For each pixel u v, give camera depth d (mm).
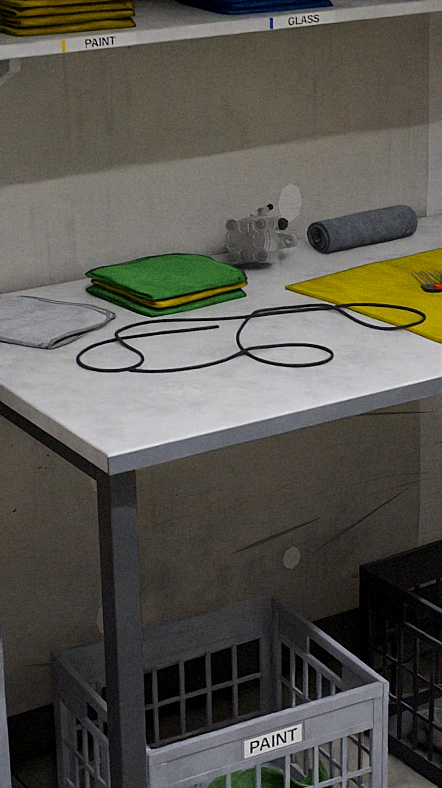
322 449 3302
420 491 3468
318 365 2477
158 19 2605
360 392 2369
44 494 3001
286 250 3059
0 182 2787
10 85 2749
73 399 2364
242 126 3000
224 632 2968
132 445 2201
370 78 3114
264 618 2996
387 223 3074
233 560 3265
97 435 2236
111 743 2396
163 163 2938
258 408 2318
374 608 3084
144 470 3098
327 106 3082
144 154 2913
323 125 3089
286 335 2609
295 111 3049
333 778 2716
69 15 2489
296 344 2555
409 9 2743
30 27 2476
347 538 3401
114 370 2461
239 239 2924
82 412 2316
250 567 3292
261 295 2806
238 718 3040
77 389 2401
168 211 2970
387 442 3385
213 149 2982
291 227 3116
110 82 2841
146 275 2769
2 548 2987
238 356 2521
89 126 2843
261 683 3040
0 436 2921
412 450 3425
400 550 3486
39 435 2400
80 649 2830
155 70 2878
